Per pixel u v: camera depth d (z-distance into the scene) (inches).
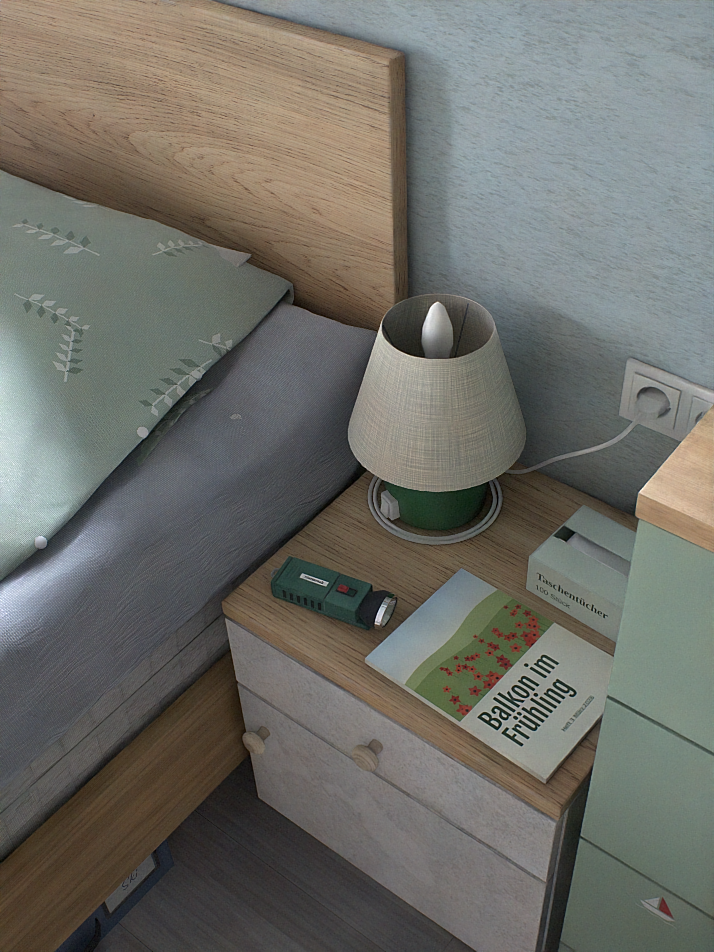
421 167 50.81
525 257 49.96
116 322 51.16
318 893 62.59
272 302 57.08
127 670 49.25
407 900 57.52
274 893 62.68
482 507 54.77
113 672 48.64
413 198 52.18
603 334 49.63
